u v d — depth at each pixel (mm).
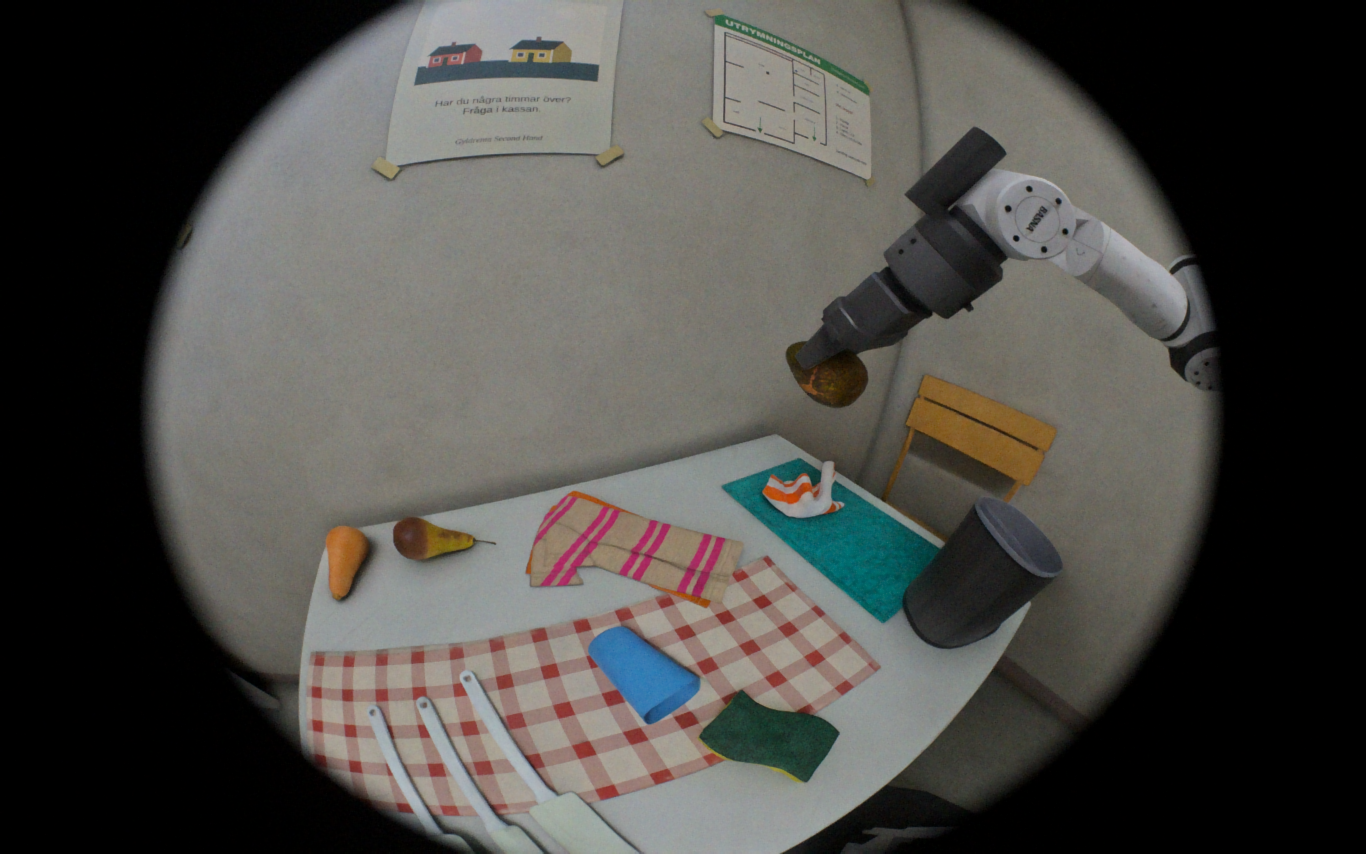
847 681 257
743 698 233
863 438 1038
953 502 842
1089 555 445
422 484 468
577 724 217
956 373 785
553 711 226
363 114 191
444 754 146
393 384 389
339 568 294
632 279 493
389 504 448
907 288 247
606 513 499
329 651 205
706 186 468
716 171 461
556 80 286
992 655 239
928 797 252
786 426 813
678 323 562
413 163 271
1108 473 421
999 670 617
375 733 135
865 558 422
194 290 143
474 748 167
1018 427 599
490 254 383
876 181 608
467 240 360
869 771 154
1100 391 432
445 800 100
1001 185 133
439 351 406
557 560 413
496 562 404
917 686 234
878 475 1090
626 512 509
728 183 480
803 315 682
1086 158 258
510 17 189
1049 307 509
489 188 339
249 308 222
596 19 239
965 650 259
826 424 894
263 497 310
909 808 241
